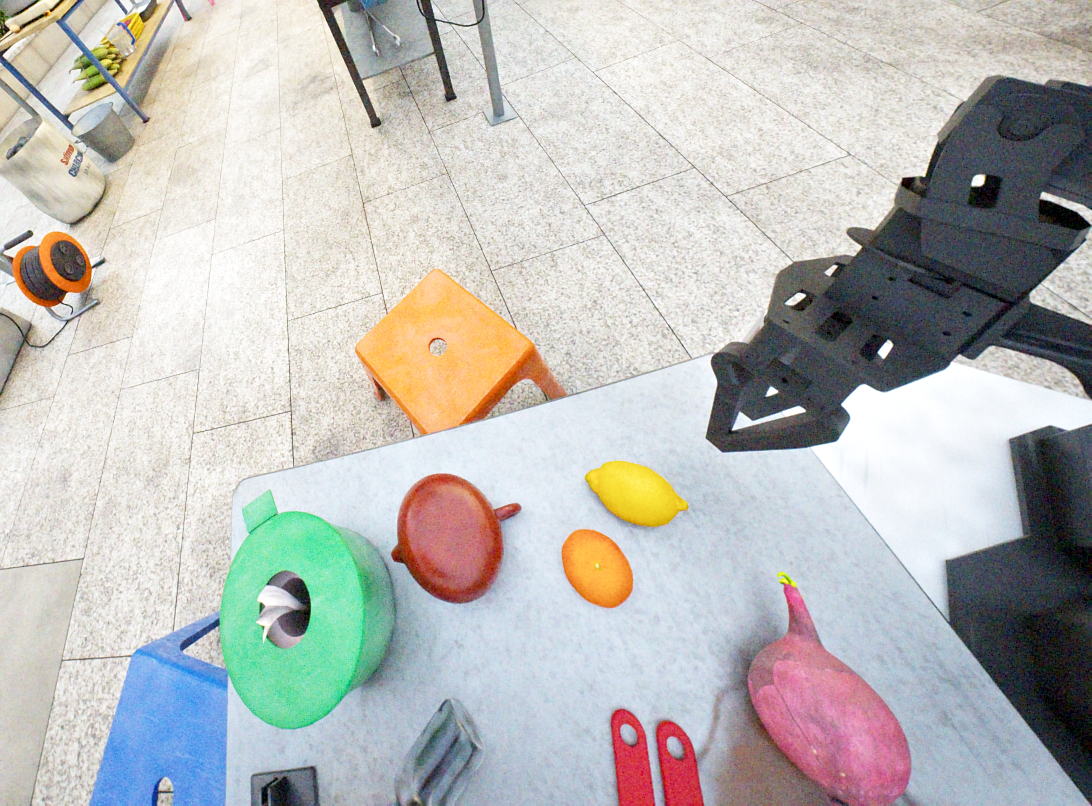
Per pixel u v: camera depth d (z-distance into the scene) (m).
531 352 0.692
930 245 0.166
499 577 0.374
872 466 0.380
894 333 0.184
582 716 0.301
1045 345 0.152
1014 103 0.147
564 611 0.343
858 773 0.211
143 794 0.497
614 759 0.280
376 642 0.335
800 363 0.174
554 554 0.370
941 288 0.174
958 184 0.158
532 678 0.324
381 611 0.352
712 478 0.361
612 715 0.293
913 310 0.179
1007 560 0.309
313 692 0.290
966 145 0.156
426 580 0.338
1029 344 0.152
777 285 0.209
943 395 0.390
